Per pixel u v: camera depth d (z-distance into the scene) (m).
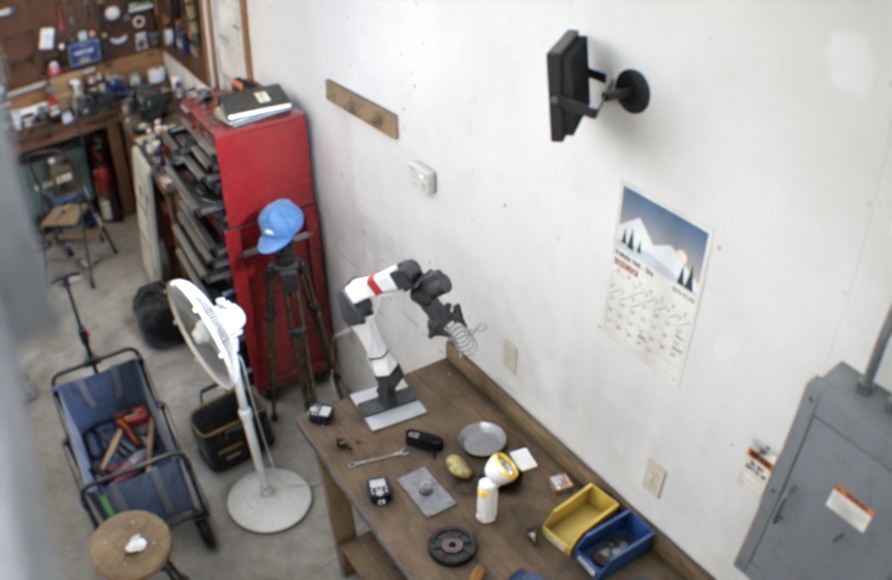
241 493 3.172
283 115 3.075
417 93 2.283
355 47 2.562
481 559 1.887
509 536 1.954
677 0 1.297
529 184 1.928
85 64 5.493
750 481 1.498
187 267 3.532
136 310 4.143
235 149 2.981
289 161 3.157
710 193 1.399
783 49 1.131
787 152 1.201
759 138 1.247
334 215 3.255
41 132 4.908
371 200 2.849
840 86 1.055
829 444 1.142
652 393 1.748
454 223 2.341
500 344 2.327
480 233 2.223
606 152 1.631
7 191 0.327
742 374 1.464
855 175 1.087
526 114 1.841
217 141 2.916
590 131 1.654
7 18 4.883
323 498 3.211
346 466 2.191
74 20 5.223
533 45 1.723
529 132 1.855
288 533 3.027
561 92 1.361
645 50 1.420
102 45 5.506
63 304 4.572
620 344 1.800
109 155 6.024
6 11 4.788
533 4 1.669
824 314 1.232
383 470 2.178
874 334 1.139
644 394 1.776
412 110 2.346
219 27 4.106
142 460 2.958
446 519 2.012
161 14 5.456
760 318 1.378
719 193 1.378
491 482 1.932
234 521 3.071
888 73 0.963
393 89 2.413
